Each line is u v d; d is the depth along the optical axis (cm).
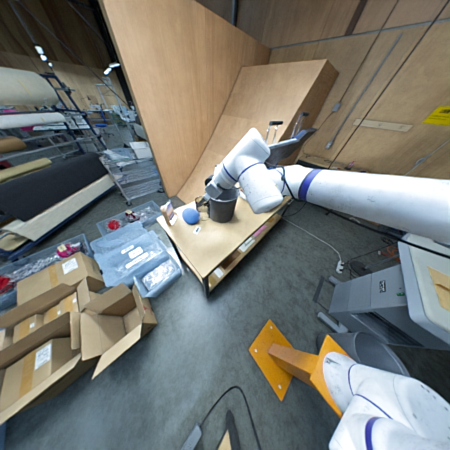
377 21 155.5
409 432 26.1
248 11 232.9
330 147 241.1
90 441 75.3
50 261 139.7
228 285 145.5
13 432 75.6
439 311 61.1
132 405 85.0
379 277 105.3
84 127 358.1
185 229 96.1
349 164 213.0
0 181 162.7
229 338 112.8
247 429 81.8
